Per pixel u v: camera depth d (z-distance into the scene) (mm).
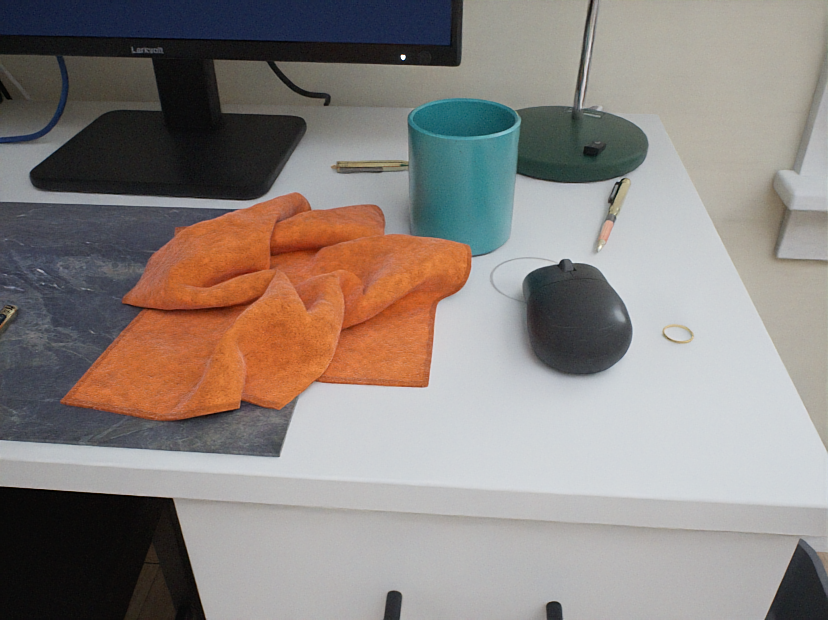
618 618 460
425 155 539
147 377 453
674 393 447
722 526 391
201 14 633
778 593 1134
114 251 581
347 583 463
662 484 389
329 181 689
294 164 720
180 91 737
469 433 421
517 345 487
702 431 421
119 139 737
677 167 711
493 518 419
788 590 1118
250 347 449
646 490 386
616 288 541
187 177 664
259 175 667
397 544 438
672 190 671
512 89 876
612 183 683
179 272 493
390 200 657
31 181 674
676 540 417
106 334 493
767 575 427
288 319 444
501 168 542
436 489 392
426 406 439
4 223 619
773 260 971
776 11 805
